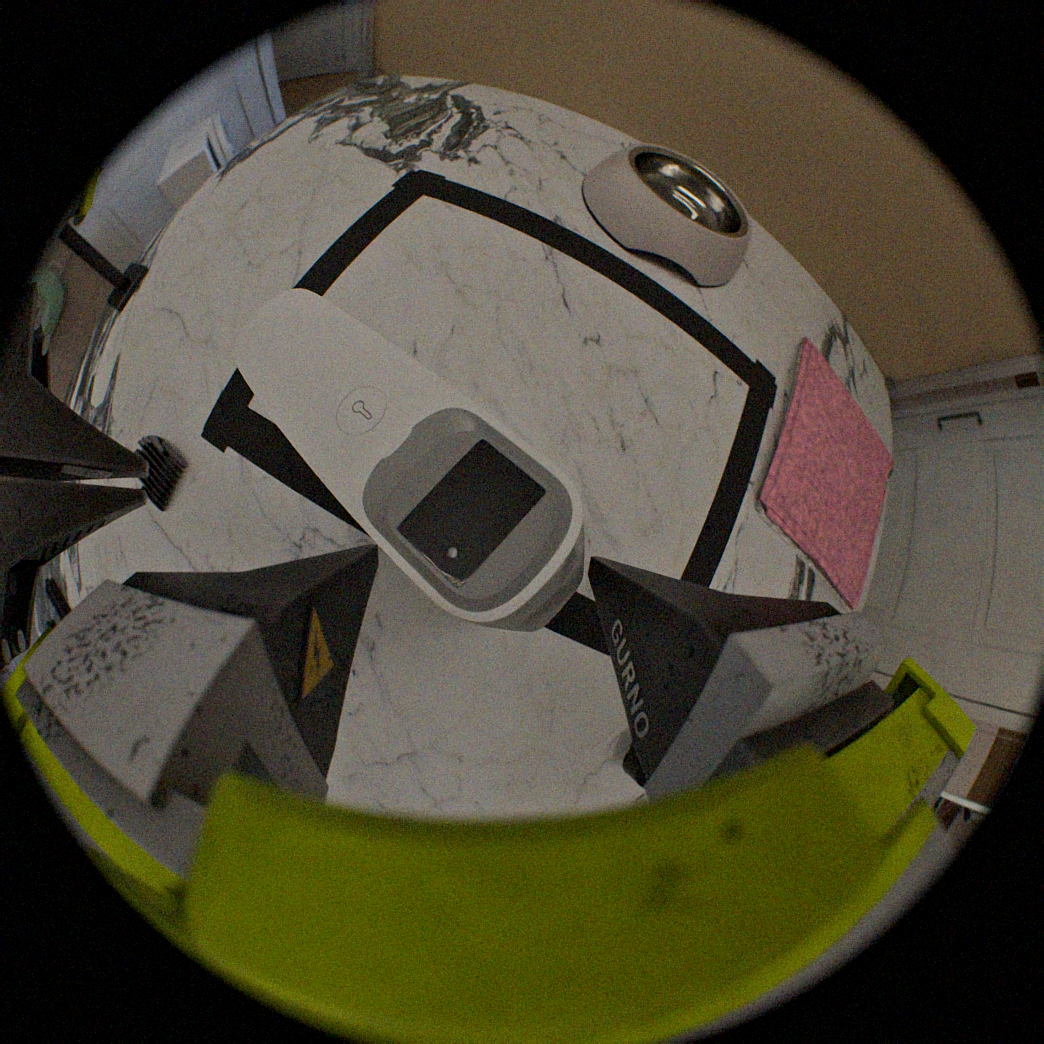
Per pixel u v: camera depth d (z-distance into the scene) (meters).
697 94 0.158
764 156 0.203
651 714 0.060
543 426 0.260
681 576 0.283
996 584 0.202
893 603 0.496
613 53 0.134
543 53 0.159
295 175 0.205
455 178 0.241
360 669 0.235
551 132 0.260
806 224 0.264
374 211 0.228
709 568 0.289
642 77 0.164
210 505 0.210
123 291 0.151
